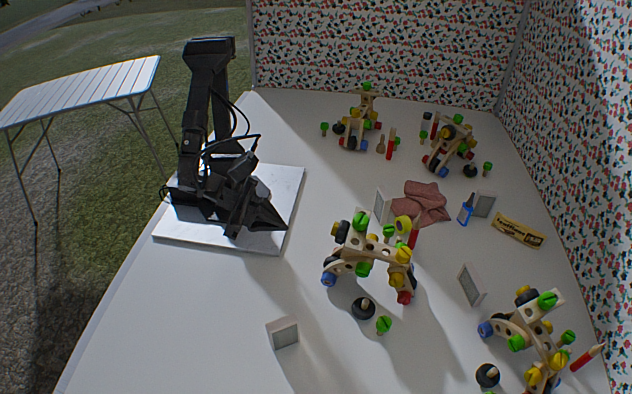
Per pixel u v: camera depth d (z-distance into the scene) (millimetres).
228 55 645
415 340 663
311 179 1042
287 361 628
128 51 4599
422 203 929
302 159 1119
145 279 752
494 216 942
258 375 604
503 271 793
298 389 587
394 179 1053
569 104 858
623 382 506
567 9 820
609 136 672
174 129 2693
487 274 787
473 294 706
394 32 1292
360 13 1259
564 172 884
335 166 1094
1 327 1288
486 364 588
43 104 1524
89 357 593
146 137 1785
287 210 921
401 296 703
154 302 708
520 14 1125
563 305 711
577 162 817
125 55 4443
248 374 604
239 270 786
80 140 2606
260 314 703
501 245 858
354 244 665
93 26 6744
